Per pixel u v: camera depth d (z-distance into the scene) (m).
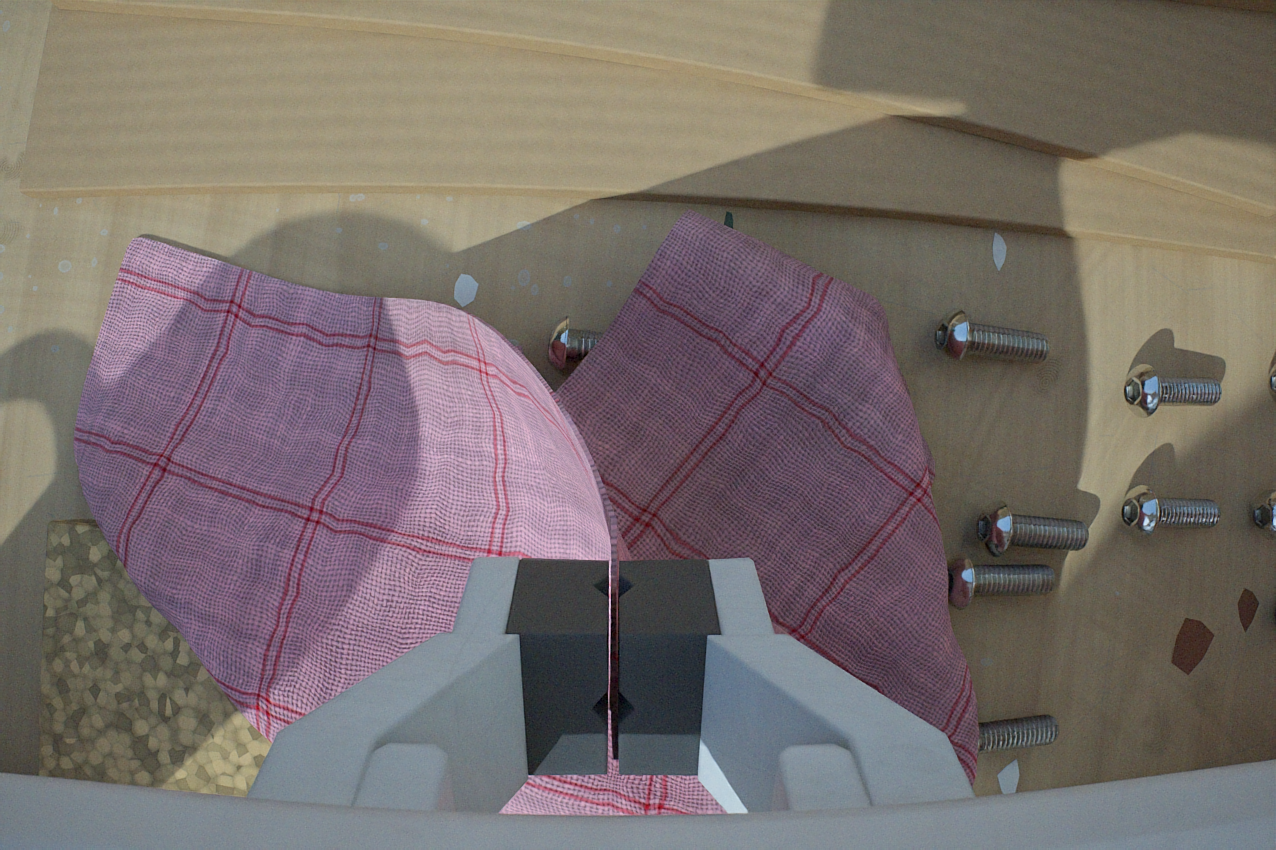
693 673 0.081
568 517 0.170
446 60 0.202
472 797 0.075
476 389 0.174
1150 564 0.209
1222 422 0.212
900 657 0.188
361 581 0.177
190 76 0.198
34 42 0.204
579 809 0.157
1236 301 0.215
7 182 0.201
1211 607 0.209
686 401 0.192
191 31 0.199
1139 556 0.209
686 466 0.193
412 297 0.204
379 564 0.179
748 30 0.198
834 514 0.186
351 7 0.194
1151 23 0.204
